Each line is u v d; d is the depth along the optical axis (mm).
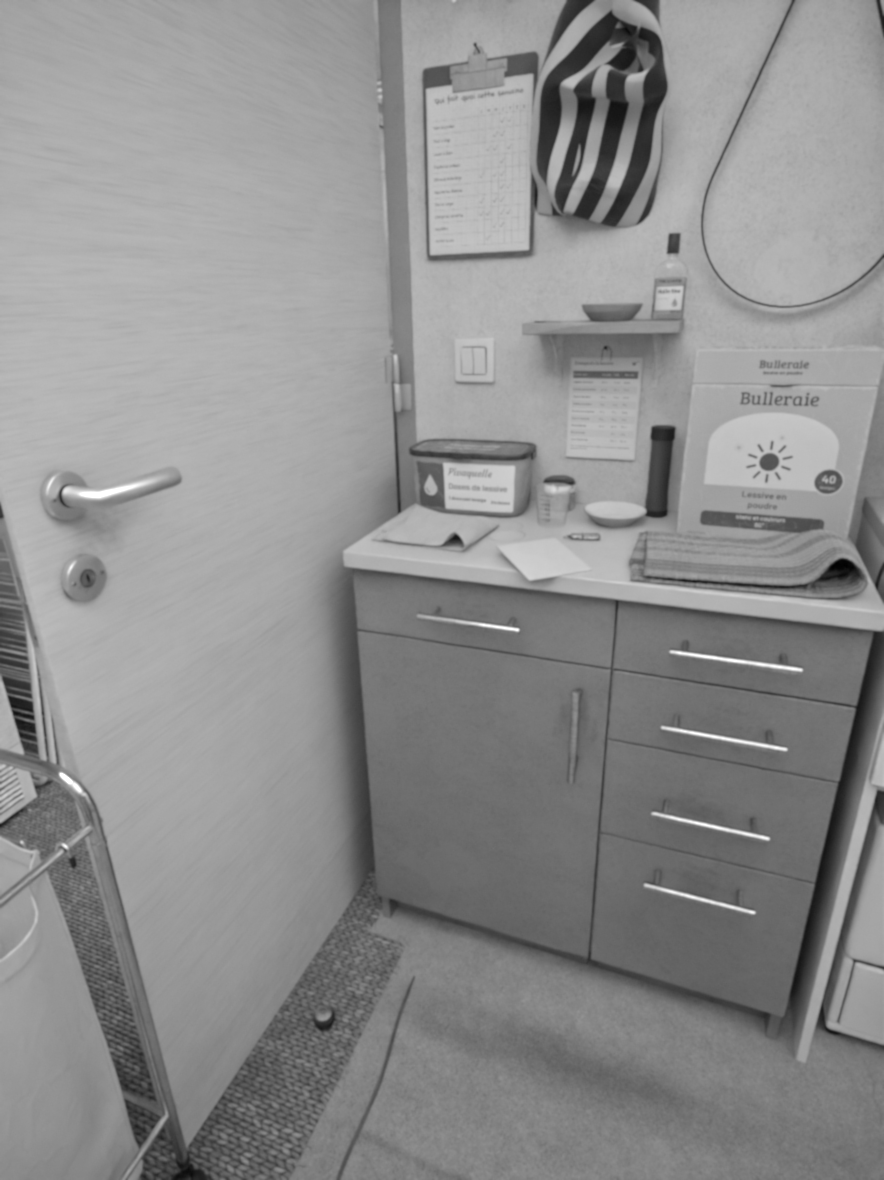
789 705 983
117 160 751
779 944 1131
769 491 1084
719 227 1127
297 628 1193
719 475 1104
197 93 842
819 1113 1116
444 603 1132
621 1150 1075
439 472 1297
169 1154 1081
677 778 1091
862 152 1029
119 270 770
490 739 1197
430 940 1438
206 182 873
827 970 1108
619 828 1165
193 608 948
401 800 1325
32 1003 686
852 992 1163
